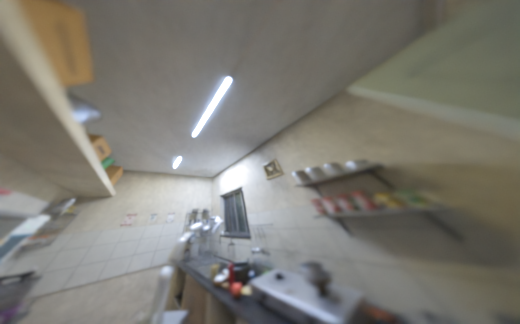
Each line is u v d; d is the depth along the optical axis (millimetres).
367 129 998
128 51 861
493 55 302
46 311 1193
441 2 738
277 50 944
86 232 1670
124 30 769
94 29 753
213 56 938
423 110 795
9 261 1254
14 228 955
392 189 768
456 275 529
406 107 865
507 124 256
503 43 297
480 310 473
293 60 1018
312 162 1268
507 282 457
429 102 354
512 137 551
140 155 2093
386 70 473
